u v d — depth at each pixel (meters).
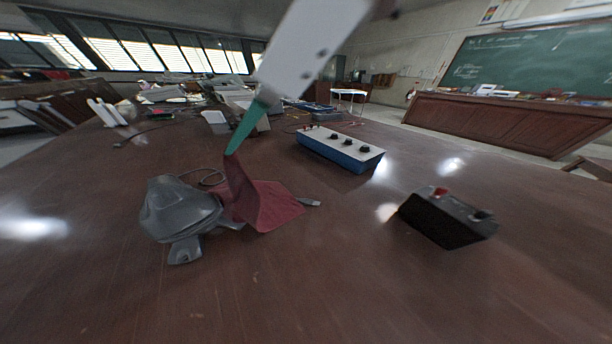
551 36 2.549
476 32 3.145
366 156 0.359
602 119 1.668
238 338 0.143
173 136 0.565
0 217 0.247
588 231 0.259
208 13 3.632
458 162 0.459
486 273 0.198
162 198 0.173
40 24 3.599
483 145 2.463
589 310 0.169
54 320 0.149
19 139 1.016
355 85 5.480
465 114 2.536
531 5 2.569
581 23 2.319
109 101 3.255
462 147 0.561
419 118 3.124
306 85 0.113
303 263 0.201
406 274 0.194
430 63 3.950
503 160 0.480
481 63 3.273
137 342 0.139
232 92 1.139
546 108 1.898
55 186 0.313
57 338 0.140
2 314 0.152
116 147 0.469
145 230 0.155
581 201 0.324
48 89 2.065
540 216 0.285
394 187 0.346
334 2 0.083
